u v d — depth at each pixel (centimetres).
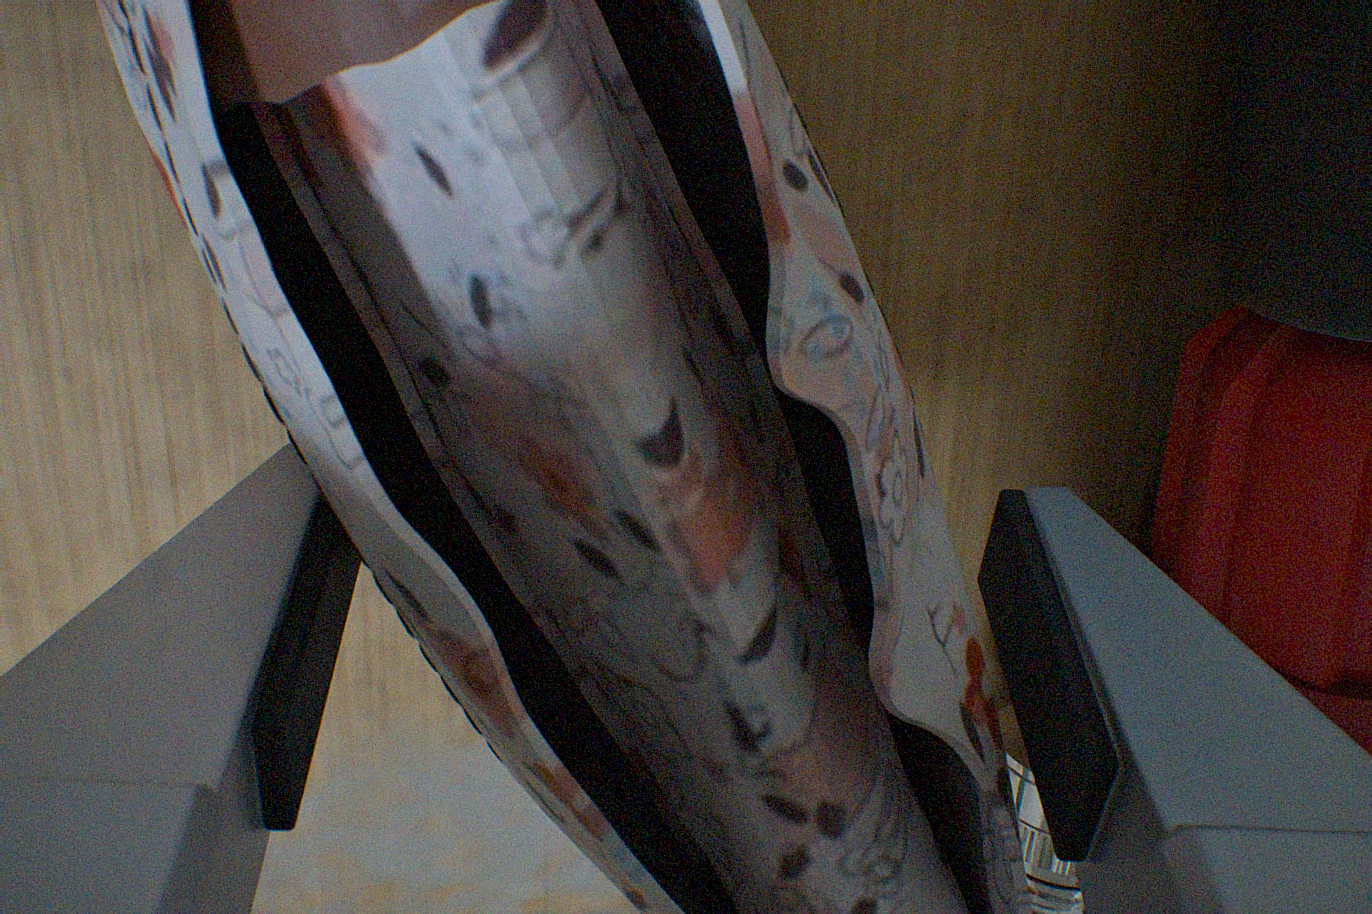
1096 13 18.9
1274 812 8.5
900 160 18.9
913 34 18.3
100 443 17.2
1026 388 20.8
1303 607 18.3
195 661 8.8
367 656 19.4
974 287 19.9
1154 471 22.0
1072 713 9.4
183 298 16.9
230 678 8.7
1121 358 21.1
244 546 9.9
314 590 9.7
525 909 21.7
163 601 9.3
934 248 19.5
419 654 19.6
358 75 7.4
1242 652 9.8
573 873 21.6
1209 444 18.8
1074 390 21.0
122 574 17.9
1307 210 17.0
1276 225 17.4
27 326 16.5
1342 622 18.2
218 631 9.1
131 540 17.8
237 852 8.5
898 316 19.7
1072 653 9.9
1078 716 9.4
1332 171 16.6
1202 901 7.8
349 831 20.2
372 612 19.1
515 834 21.0
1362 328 17.0
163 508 17.8
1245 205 18.0
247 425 17.7
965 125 18.9
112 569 17.9
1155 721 9.1
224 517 10.1
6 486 17.1
